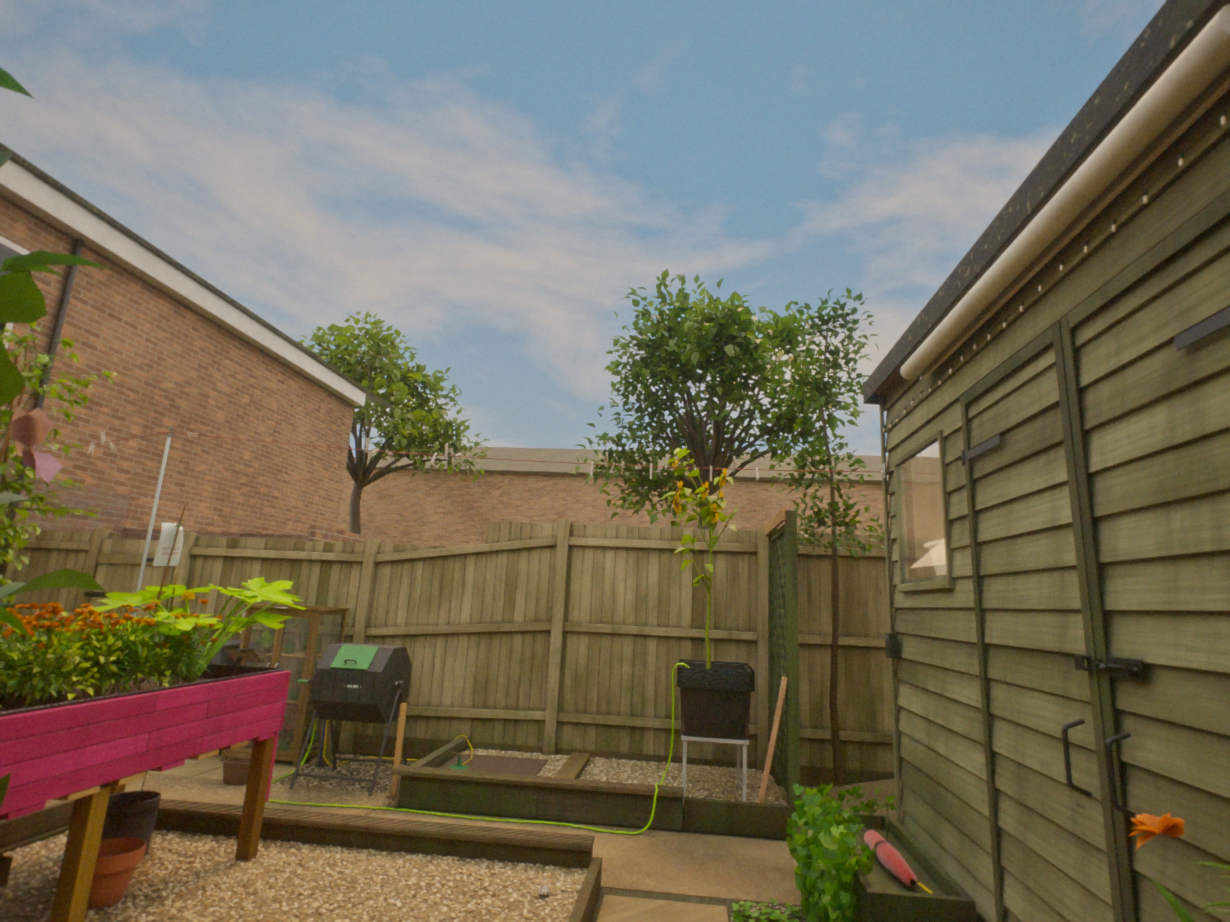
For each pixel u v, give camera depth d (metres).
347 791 4.697
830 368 5.752
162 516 8.454
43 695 2.590
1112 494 1.653
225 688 2.912
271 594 3.225
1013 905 2.092
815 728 5.487
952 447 2.693
